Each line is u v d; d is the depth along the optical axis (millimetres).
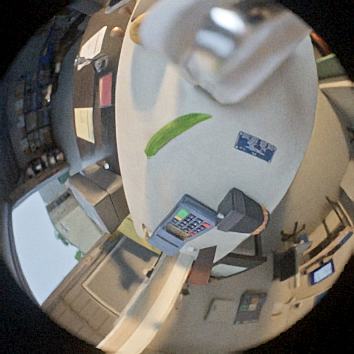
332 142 356
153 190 237
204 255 249
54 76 735
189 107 138
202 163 168
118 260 1384
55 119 2747
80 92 304
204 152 159
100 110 301
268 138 112
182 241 244
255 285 874
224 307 630
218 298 835
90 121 344
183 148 169
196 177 182
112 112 286
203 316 567
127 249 1623
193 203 188
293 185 854
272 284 739
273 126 103
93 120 336
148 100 153
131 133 194
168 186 215
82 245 5013
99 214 279
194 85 109
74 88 309
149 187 238
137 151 207
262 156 123
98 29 124
